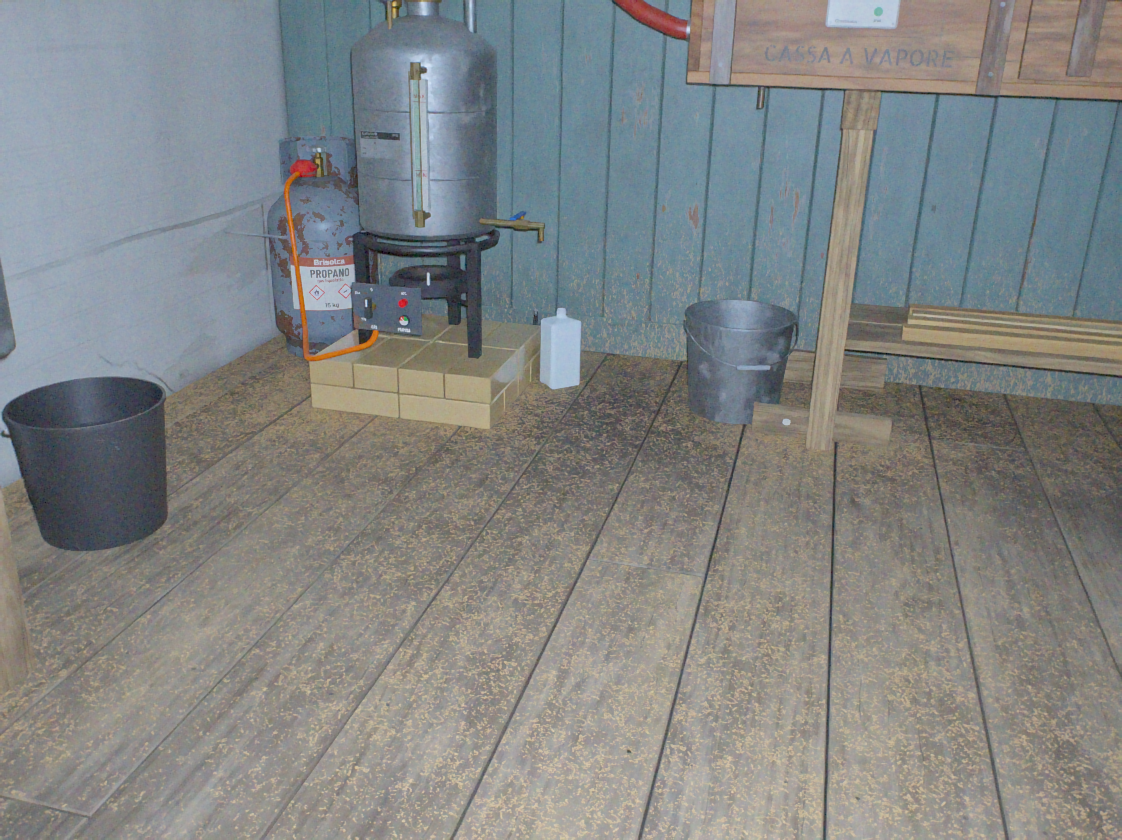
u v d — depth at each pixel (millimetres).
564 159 2836
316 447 2317
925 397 2718
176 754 1359
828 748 1405
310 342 2871
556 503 2079
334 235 2749
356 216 2782
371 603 1714
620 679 1536
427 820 1259
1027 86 2040
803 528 2004
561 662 1572
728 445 2382
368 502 2065
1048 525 2040
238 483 2133
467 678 1528
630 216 2845
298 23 2892
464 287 2548
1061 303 2638
